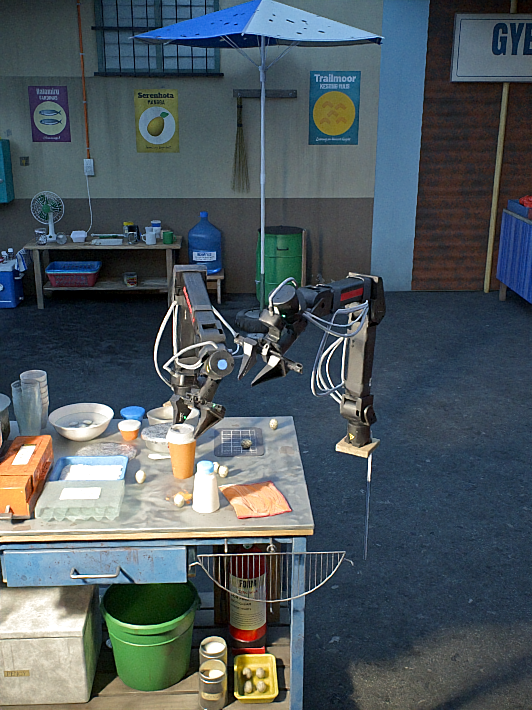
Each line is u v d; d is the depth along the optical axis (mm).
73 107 6253
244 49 6177
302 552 1762
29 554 1770
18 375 4909
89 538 1753
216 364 1922
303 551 1805
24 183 6423
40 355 5262
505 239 6367
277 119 6357
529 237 5862
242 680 2092
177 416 1994
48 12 6025
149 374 4934
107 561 1785
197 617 2342
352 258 6753
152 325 5906
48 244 6211
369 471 2235
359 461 3828
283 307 1706
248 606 2145
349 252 6735
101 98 6242
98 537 1753
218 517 1795
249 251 6690
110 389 4695
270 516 1800
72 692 2004
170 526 1758
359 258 6755
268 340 1714
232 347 5433
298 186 6536
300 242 6297
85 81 6196
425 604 2790
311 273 6777
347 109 6357
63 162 6384
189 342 2264
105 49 6114
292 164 6476
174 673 2064
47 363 5116
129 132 6334
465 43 6158
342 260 6754
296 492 1904
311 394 4634
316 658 2529
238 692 2037
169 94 6256
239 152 6368
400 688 2406
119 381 4819
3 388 4703
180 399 2001
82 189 6460
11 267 6223
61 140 6328
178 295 2176
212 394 1975
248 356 1712
